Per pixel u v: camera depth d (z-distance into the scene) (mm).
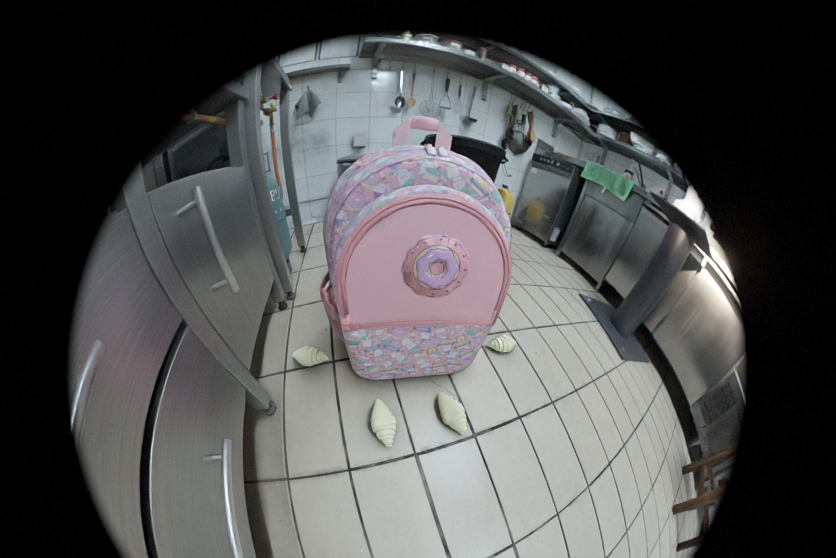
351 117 526
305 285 639
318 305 578
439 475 349
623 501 278
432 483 340
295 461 338
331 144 661
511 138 678
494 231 201
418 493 329
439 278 243
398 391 440
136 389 65
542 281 819
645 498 260
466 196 173
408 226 191
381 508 310
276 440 354
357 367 379
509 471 355
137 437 57
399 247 209
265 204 315
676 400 496
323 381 439
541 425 413
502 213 200
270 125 236
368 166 158
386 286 248
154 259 72
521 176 1013
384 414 368
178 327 141
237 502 170
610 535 232
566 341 587
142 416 68
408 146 154
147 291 73
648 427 405
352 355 350
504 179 1050
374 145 742
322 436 372
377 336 316
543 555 246
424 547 273
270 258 424
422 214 182
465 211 182
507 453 376
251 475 305
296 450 350
